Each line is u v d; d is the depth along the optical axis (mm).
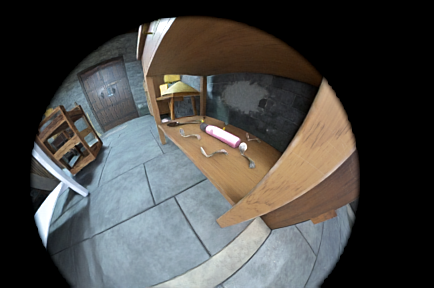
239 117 511
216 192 423
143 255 238
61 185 174
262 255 219
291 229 253
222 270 206
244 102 405
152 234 297
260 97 301
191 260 240
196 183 462
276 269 161
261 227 291
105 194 409
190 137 384
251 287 142
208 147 324
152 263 222
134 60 763
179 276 196
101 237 245
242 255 232
